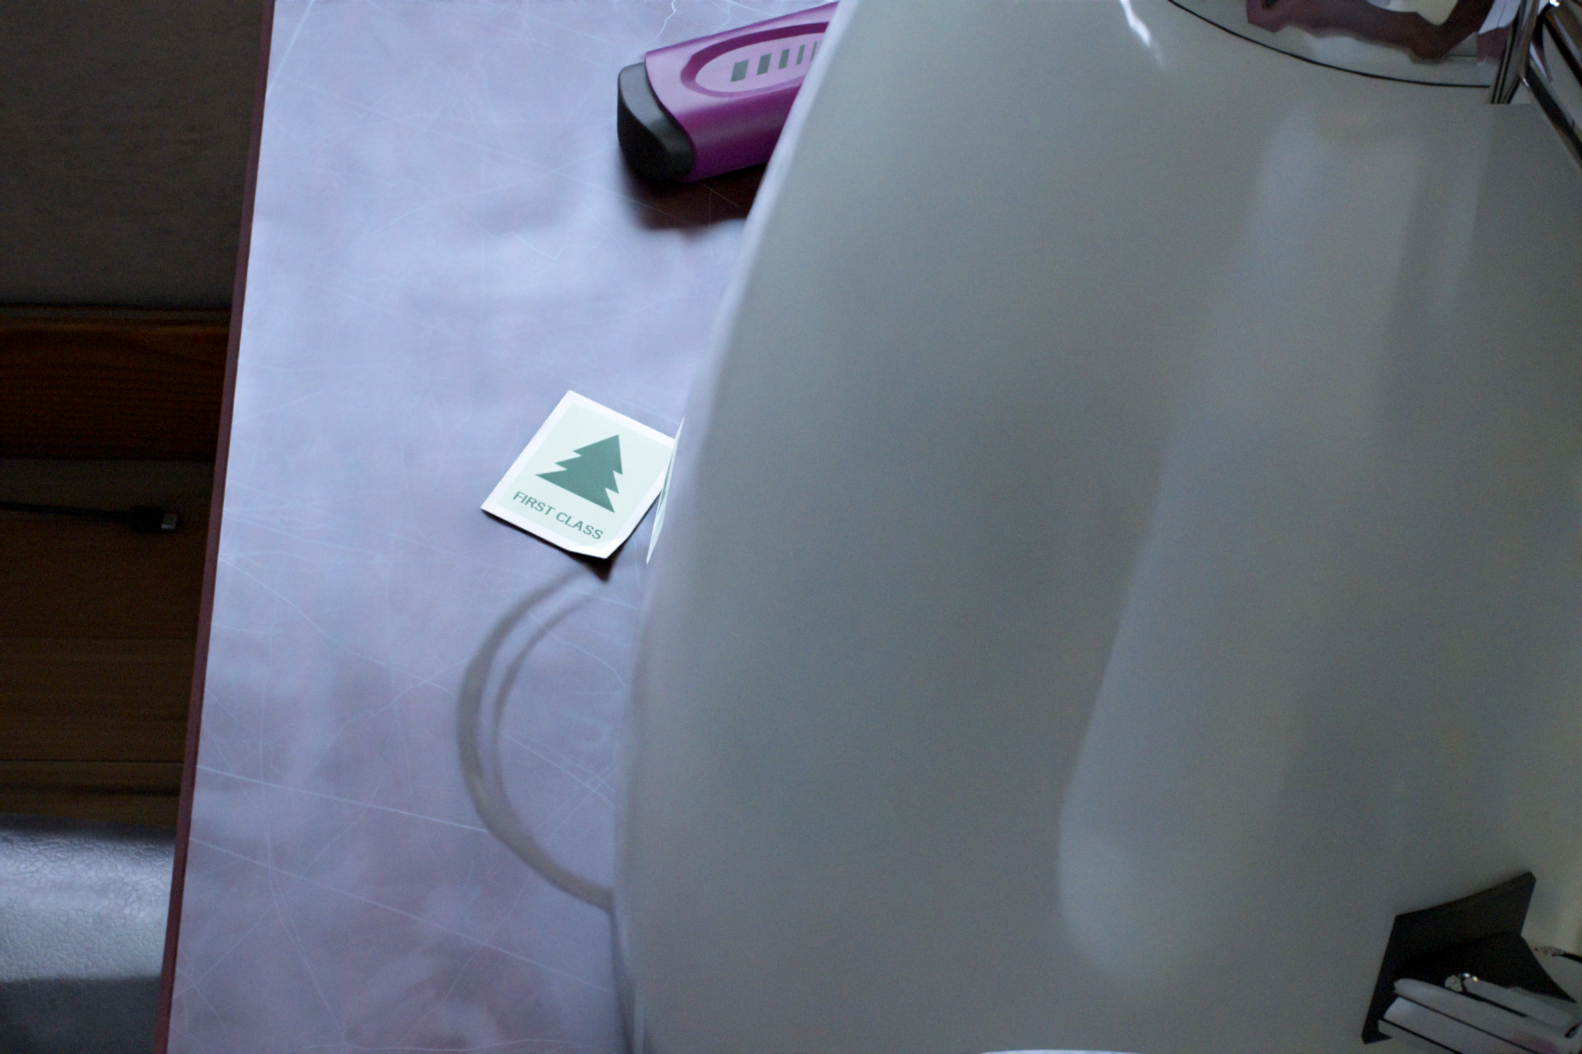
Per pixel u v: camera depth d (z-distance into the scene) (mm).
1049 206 302
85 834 624
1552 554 319
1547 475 311
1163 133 290
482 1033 479
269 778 503
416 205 576
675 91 573
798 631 359
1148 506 314
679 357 559
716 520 373
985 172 306
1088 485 316
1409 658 324
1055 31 294
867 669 351
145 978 597
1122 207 296
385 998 481
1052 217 302
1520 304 295
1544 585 322
